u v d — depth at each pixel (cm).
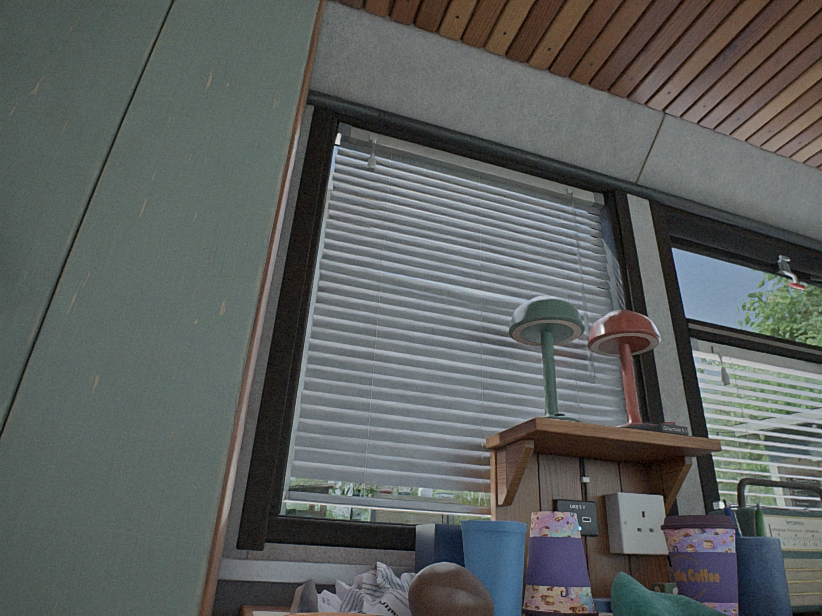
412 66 97.8
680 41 94.1
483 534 51.6
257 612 53.8
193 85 37.6
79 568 24.0
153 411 28.0
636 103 108.1
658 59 98.3
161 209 32.9
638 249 108.0
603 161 112.6
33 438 25.6
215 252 32.9
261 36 41.7
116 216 31.7
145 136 34.6
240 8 42.3
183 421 28.2
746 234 123.3
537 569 56.8
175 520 26.2
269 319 76.3
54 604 23.2
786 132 112.2
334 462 73.6
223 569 61.2
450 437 81.0
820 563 69.7
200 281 31.8
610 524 77.3
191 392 29.0
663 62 98.3
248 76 39.6
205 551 26.1
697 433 92.7
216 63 39.1
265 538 64.4
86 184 31.9
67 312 28.6
